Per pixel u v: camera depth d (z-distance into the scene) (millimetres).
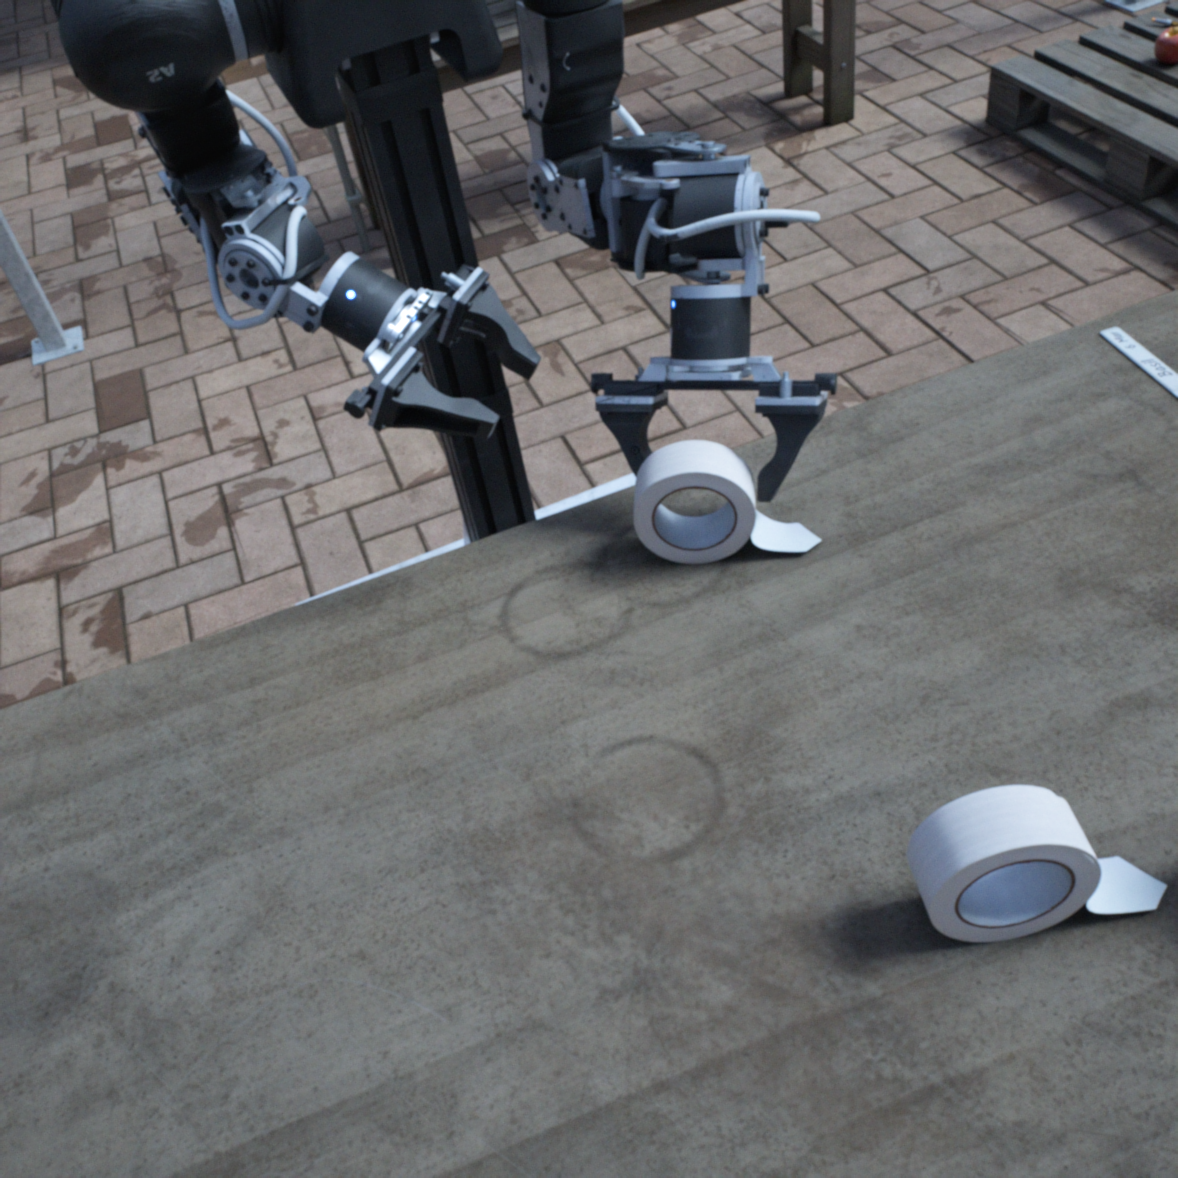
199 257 3187
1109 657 769
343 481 2384
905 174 2914
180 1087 658
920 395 991
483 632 872
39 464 2593
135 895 753
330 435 2506
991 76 2948
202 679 882
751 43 3629
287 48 822
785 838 710
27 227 3485
